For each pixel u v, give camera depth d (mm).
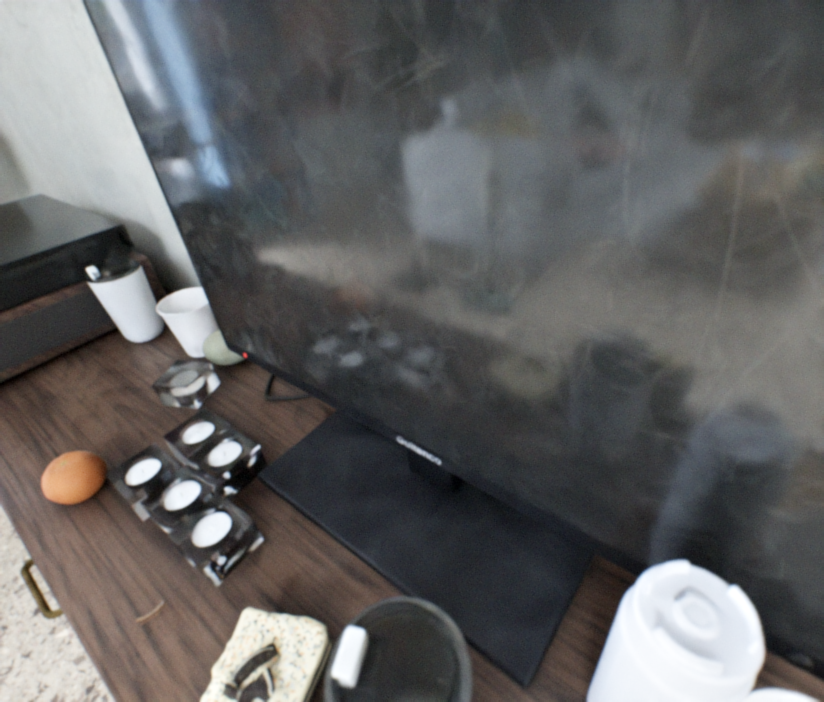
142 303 799
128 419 669
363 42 263
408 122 273
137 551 493
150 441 628
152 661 404
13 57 919
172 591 454
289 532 495
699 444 263
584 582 426
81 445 634
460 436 411
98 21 428
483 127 245
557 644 387
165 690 385
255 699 338
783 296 199
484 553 444
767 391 224
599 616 401
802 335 202
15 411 709
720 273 210
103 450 622
